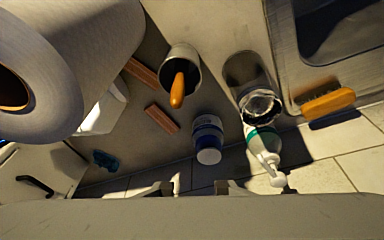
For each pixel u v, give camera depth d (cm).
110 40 19.5
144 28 32.4
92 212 8.6
